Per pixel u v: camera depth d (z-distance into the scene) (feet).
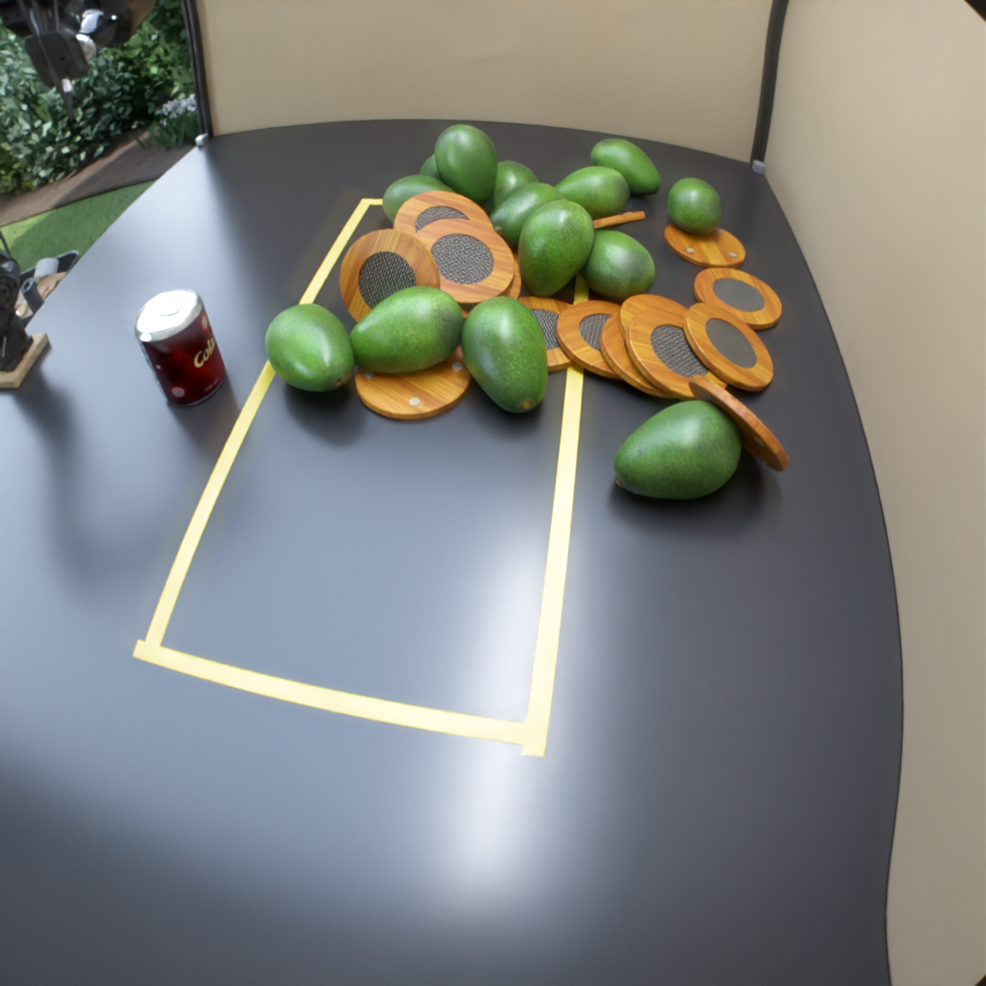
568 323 1.846
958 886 0.728
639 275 1.846
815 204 2.080
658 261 2.170
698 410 1.441
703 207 2.102
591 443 1.663
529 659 1.326
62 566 1.431
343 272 1.842
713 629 1.358
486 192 2.117
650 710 1.255
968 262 0.985
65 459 1.645
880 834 1.015
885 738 1.165
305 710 1.253
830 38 1.525
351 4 2.349
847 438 1.692
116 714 1.212
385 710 1.257
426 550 1.478
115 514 1.530
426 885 1.046
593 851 1.085
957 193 0.976
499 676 1.304
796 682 1.274
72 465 1.631
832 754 1.164
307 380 1.614
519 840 1.103
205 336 1.637
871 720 1.199
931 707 1.059
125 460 1.638
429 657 1.328
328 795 1.149
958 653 0.998
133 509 1.540
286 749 1.201
